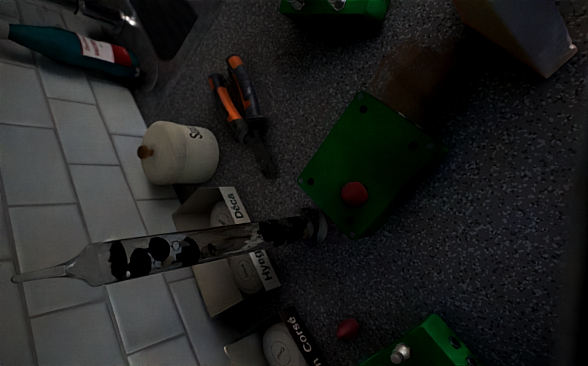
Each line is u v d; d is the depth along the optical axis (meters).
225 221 0.493
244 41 0.481
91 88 0.636
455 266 0.306
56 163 0.488
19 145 0.472
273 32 0.446
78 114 0.573
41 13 0.690
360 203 0.285
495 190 0.285
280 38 0.438
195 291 0.488
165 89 0.608
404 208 0.336
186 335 0.440
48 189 0.455
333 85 0.387
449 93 0.307
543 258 0.264
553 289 0.260
